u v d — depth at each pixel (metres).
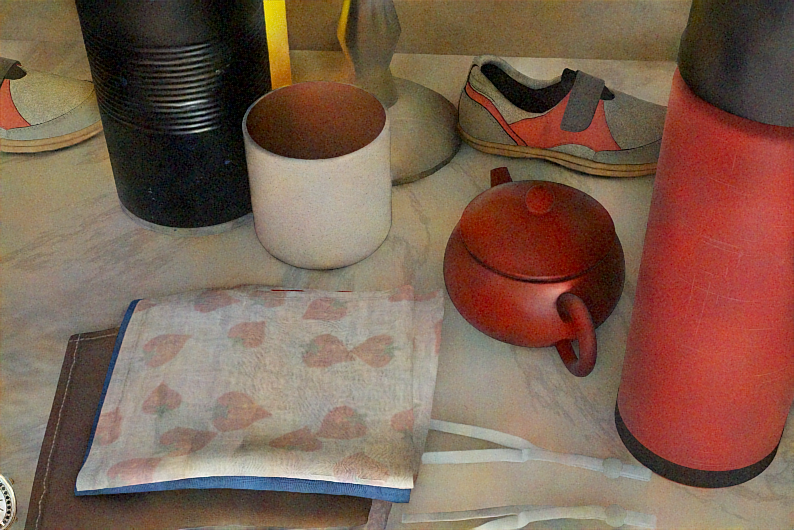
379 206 0.621
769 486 0.520
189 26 0.574
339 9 0.821
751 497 0.516
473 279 0.564
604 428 0.547
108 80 0.605
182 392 0.545
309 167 0.581
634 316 0.497
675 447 0.505
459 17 0.817
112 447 0.526
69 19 0.846
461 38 0.828
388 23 0.674
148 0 0.561
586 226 0.562
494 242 0.558
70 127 0.720
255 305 0.593
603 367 0.578
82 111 0.722
